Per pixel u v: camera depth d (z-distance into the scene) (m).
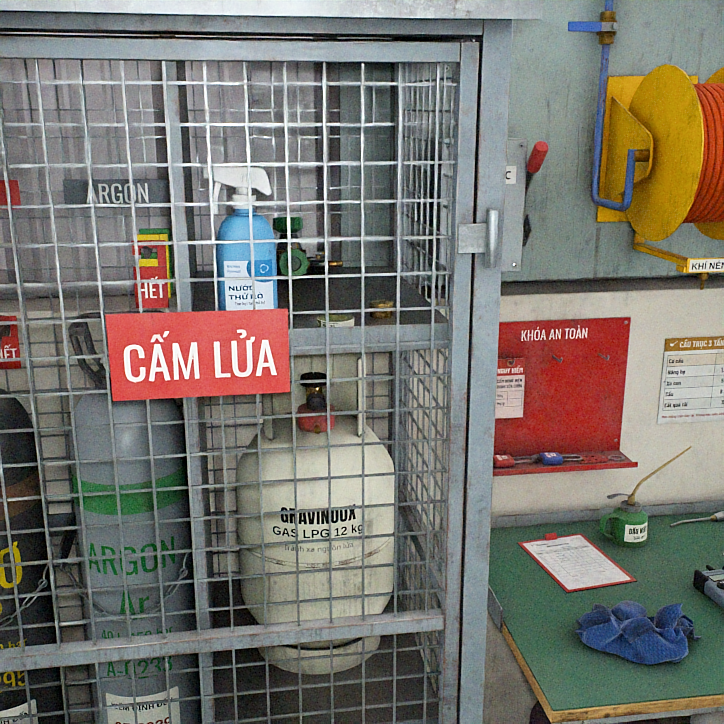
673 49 1.857
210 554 1.807
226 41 1.100
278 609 1.612
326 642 1.646
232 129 1.941
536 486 2.119
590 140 1.883
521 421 2.060
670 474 2.168
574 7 1.801
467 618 1.392
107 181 1.719
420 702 1.435
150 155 1.927
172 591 1.728
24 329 1.168
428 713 1.558
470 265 1.230
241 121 1.937
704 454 2.167
